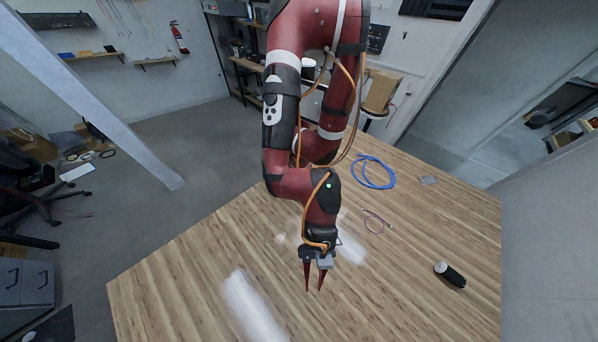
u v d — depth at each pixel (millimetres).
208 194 1718
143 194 1662
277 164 348
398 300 593
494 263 705
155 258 633
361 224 794
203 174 1901
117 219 1464
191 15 2297
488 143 2808
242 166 2033
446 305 591
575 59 1434
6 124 1725
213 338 495
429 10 1118
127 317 511
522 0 1462
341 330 528
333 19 295
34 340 921
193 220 1511
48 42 1637
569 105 3299
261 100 2875
